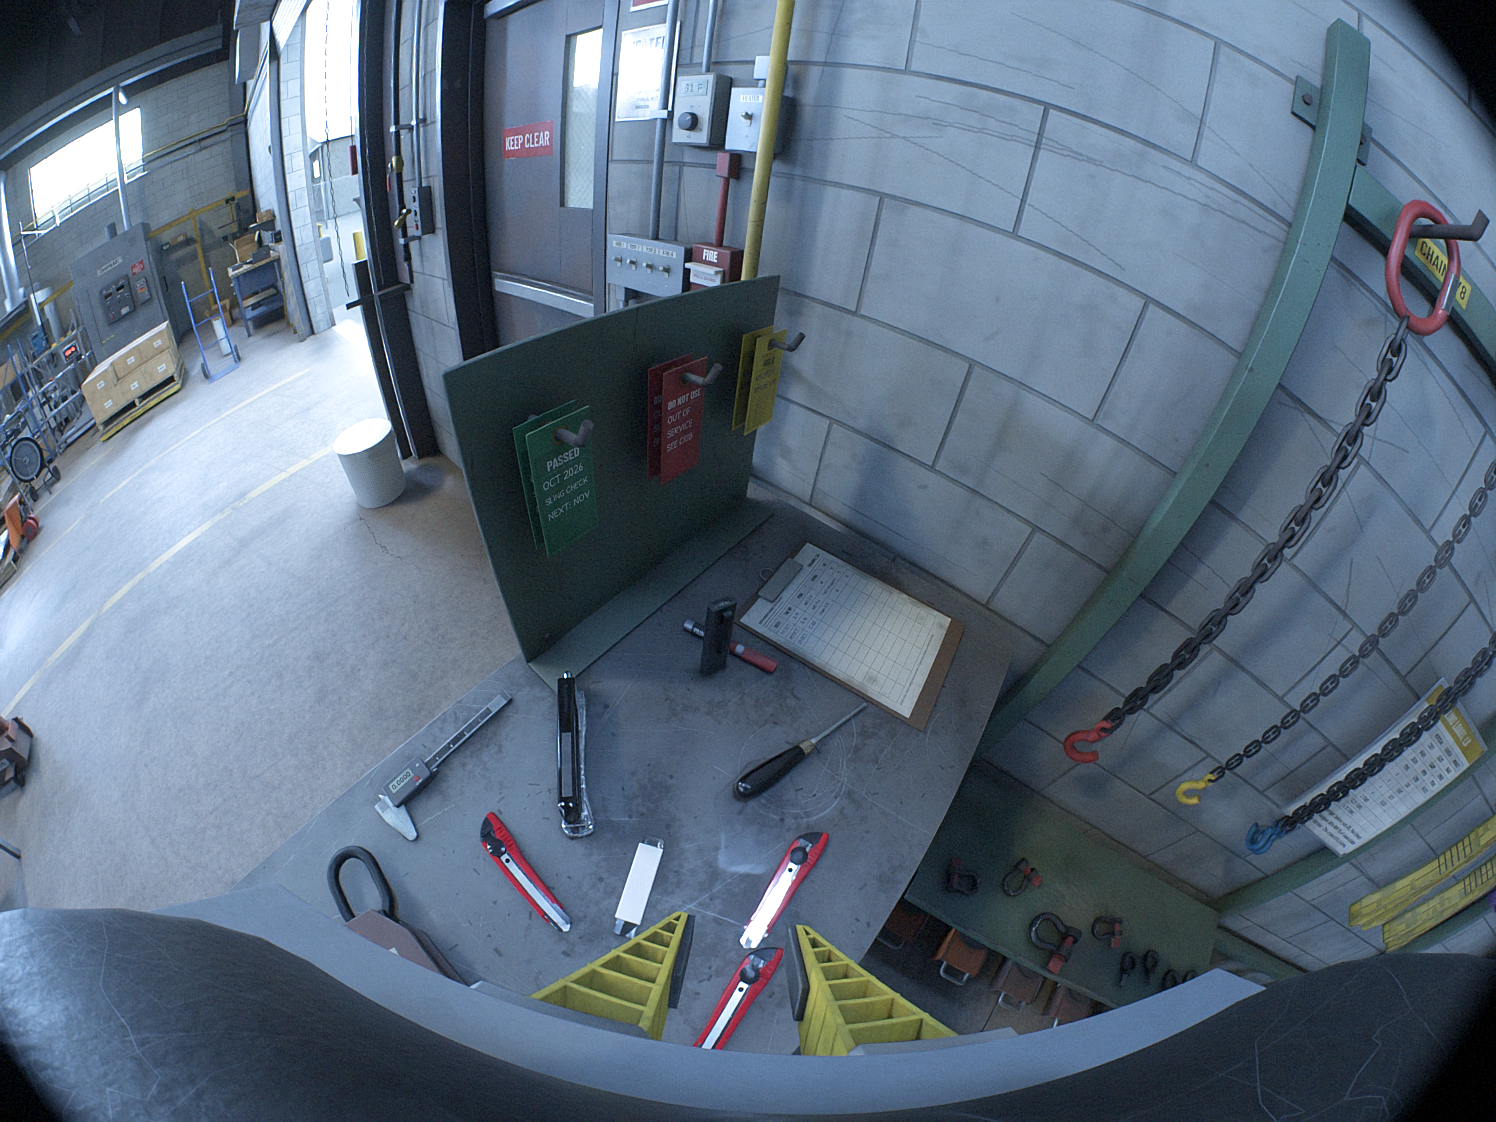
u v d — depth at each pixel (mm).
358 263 1551
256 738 1157
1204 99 228
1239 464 447
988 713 654
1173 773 717
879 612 769
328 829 420
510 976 362
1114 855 829
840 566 833
